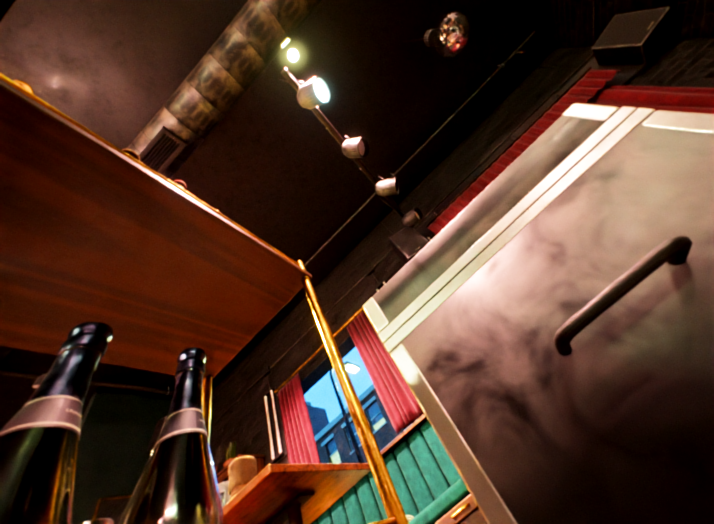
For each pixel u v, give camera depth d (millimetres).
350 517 2261
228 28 2170
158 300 608
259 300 718
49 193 447
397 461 2286
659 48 2856
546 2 3386
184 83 2228
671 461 194
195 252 585
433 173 3962
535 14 3406
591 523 200
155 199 505
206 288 639
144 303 599
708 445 189
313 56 2703
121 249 526
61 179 443
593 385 233
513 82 3777
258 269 668
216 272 628
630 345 232
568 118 381
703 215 248
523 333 283
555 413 238
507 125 3569
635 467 201
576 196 320
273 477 1141
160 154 2306
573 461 219
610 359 235
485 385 280
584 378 238
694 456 190
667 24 2614
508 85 3770
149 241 538
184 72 2401
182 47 2321
